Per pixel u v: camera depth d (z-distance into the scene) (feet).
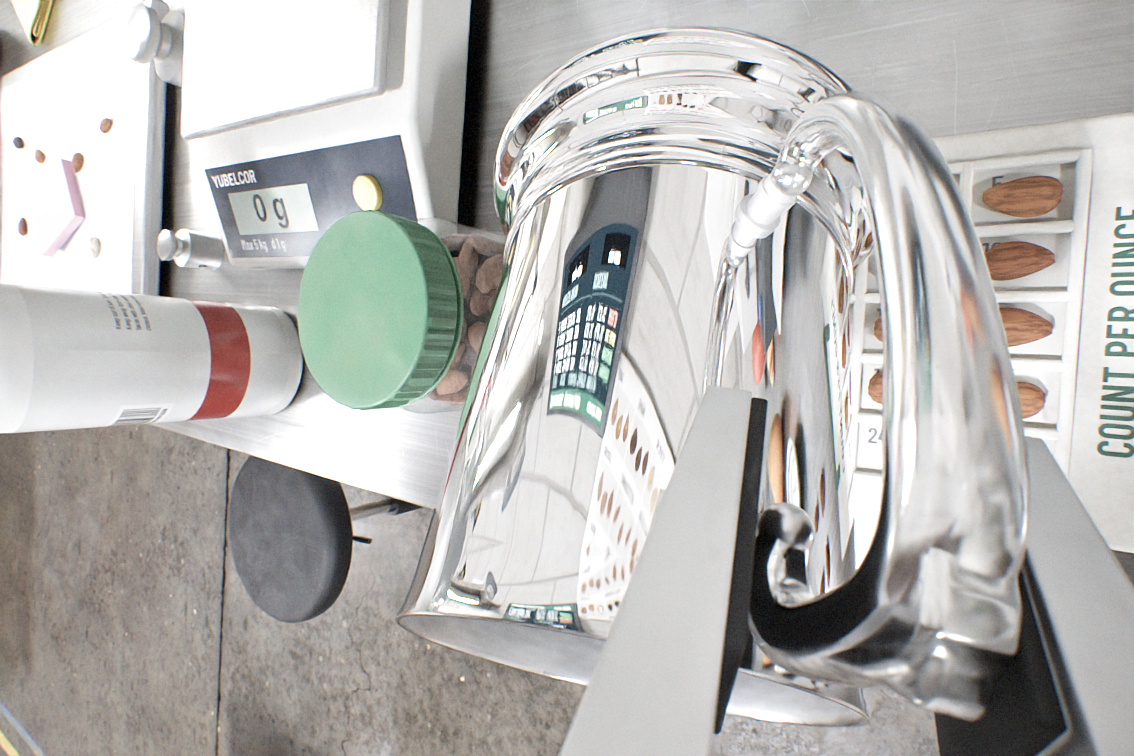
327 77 1.114
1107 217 0.671
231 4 1.291
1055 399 0.696
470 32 1.215
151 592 8.432
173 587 8.081
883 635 0.170
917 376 0.184
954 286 0.196
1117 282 0.666
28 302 1.098
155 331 1.245
